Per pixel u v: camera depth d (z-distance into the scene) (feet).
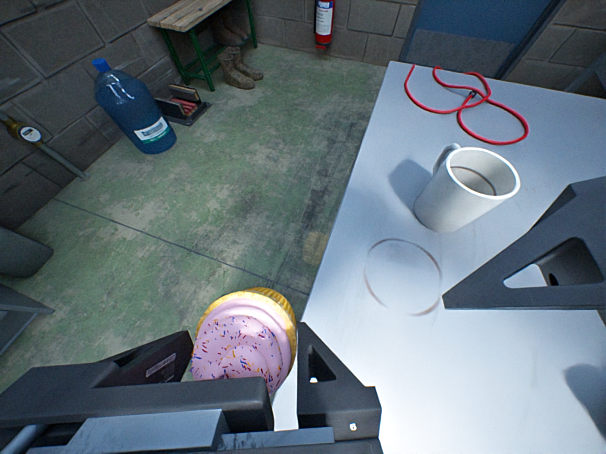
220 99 5.617
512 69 5.569
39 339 2.916
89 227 3.754
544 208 1.096
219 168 4.446
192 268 3.412
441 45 5.904
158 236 3.680
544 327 0.827
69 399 0.210
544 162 1.253
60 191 4.129
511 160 1.259
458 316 0.844
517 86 1.641
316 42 6.152
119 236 3.675
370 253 0.969
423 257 0.962
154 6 4.679
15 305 2.666
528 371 0.758
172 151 4.676
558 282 0.230
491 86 1.638
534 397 0.722
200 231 3.733
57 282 3.289
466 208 0.826
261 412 0.204
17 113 3.343
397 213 1.074
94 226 3.765
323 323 0.828
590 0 4.346
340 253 0.968
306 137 4.928
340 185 4.252
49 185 3.954
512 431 0.680
